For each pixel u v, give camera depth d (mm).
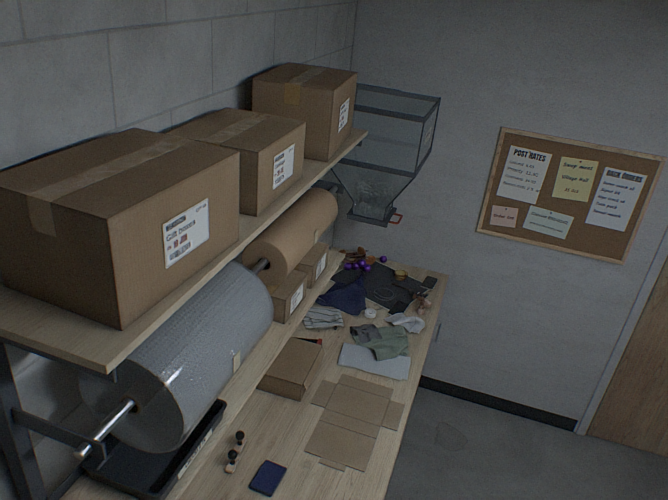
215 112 1406
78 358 776
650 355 2838
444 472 2865
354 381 2136
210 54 1420
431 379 3381
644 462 3043
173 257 911
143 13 1129
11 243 843
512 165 2629
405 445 3005
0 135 868
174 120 1336
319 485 1699
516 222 2750
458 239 2908
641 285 2688
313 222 1704
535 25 2338
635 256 2635
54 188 805
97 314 835
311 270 1934
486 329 3097
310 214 1715
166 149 1002
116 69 1093
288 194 1370
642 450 3123
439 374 3350
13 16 837
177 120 1348
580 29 2287
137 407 1044
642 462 3042
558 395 3134
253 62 1667
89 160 921
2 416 950
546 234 2725
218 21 1418
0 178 821
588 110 2418
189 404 1007
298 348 2149
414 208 2912
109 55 1064
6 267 877
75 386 1206
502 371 3188
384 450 1848
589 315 2852
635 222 2555
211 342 1096
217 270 1039
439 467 2891
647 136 2383
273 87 1543
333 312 2504
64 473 1238
